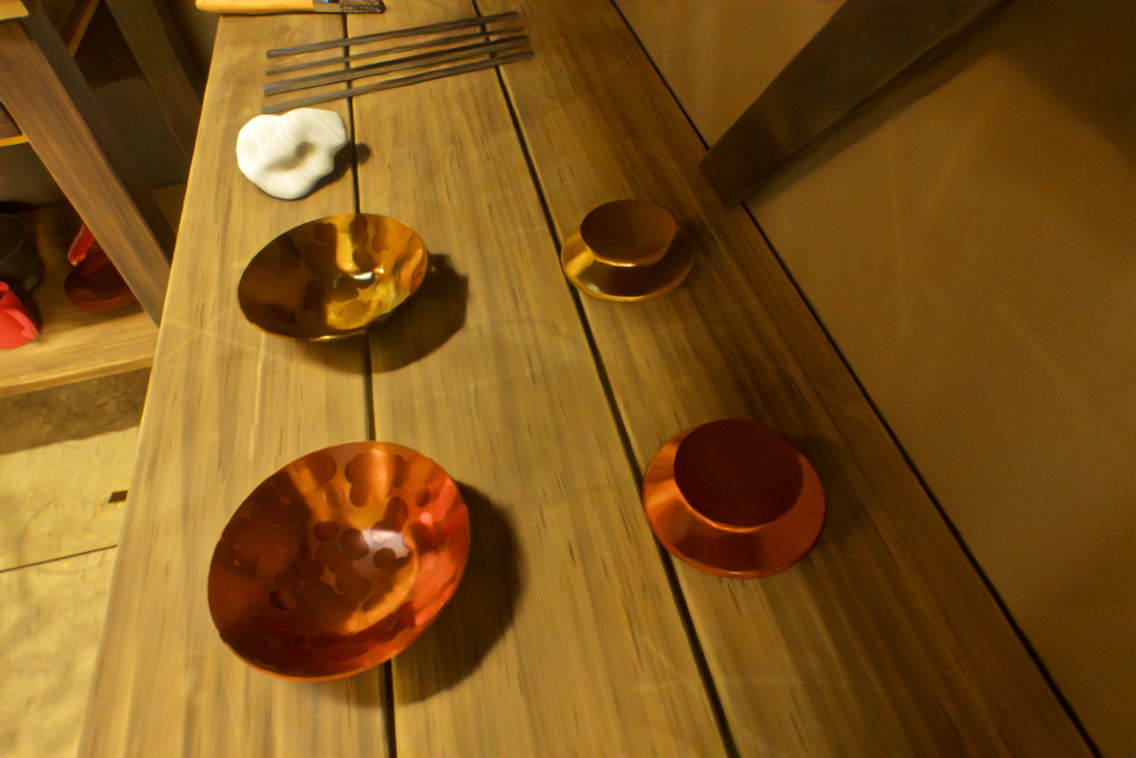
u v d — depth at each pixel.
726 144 0.432
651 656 0.284
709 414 0.356
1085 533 0.239
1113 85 0.196
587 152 0.509
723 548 0.302
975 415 0.282
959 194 0.265
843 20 0.286
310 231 0.431
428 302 0.424
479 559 0.316
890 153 0.301
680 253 0.422
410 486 0.320
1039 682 0.267
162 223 1.181
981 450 0.283
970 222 0.262
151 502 0.349
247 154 0.496
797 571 0.302
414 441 0.360
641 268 0.411
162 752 0.276
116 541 1.353
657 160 0.497
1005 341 0.257
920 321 0.305
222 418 0.379
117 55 1.496
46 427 1.544
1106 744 0.250
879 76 0.271
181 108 1.502
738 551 0.301
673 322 0.398
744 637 0.286
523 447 0.353
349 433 0.366
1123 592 0.229
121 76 1.527
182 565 0.326
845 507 0.319
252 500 0.310
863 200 0.328
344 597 0.309
